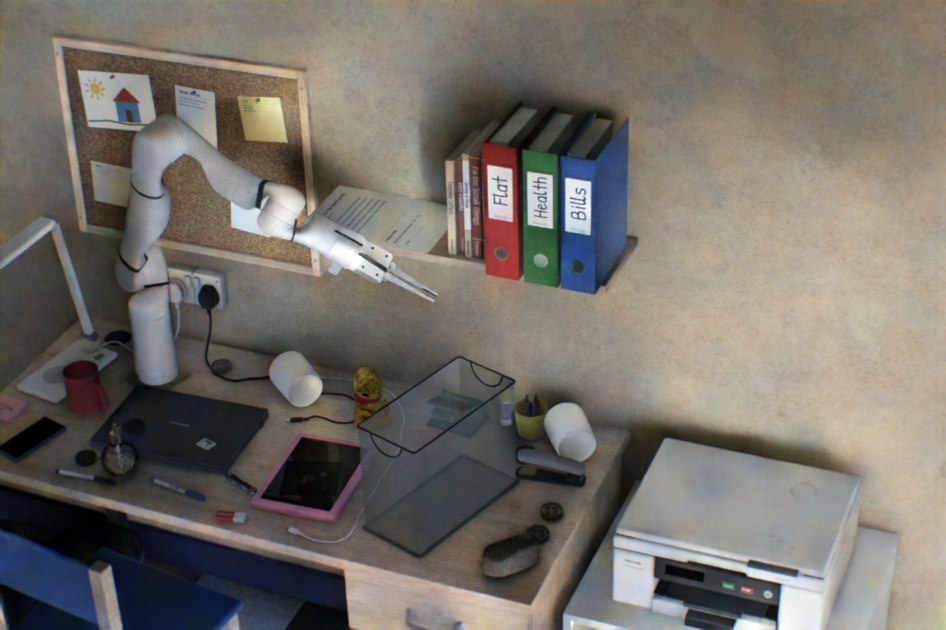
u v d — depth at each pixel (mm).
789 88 3441
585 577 3744
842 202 3516
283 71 3850
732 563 3505
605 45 3548
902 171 3433
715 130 3547
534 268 3571
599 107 3622
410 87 3770
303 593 4633
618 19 3509
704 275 3720
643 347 3866
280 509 3738
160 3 3908
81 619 3920
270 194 3598
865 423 3744
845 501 3625
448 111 3763
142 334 4079
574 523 3691
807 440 3821
